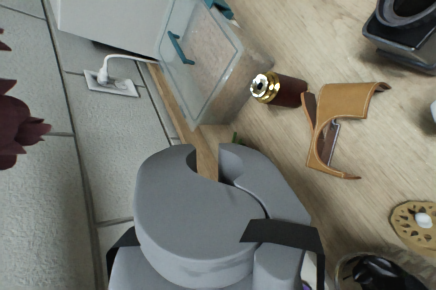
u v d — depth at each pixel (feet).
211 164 2.007
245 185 0.339
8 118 0.283
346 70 1.254
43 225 1.238
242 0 1.811
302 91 1.348
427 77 1.039
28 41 1.997
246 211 0.285
